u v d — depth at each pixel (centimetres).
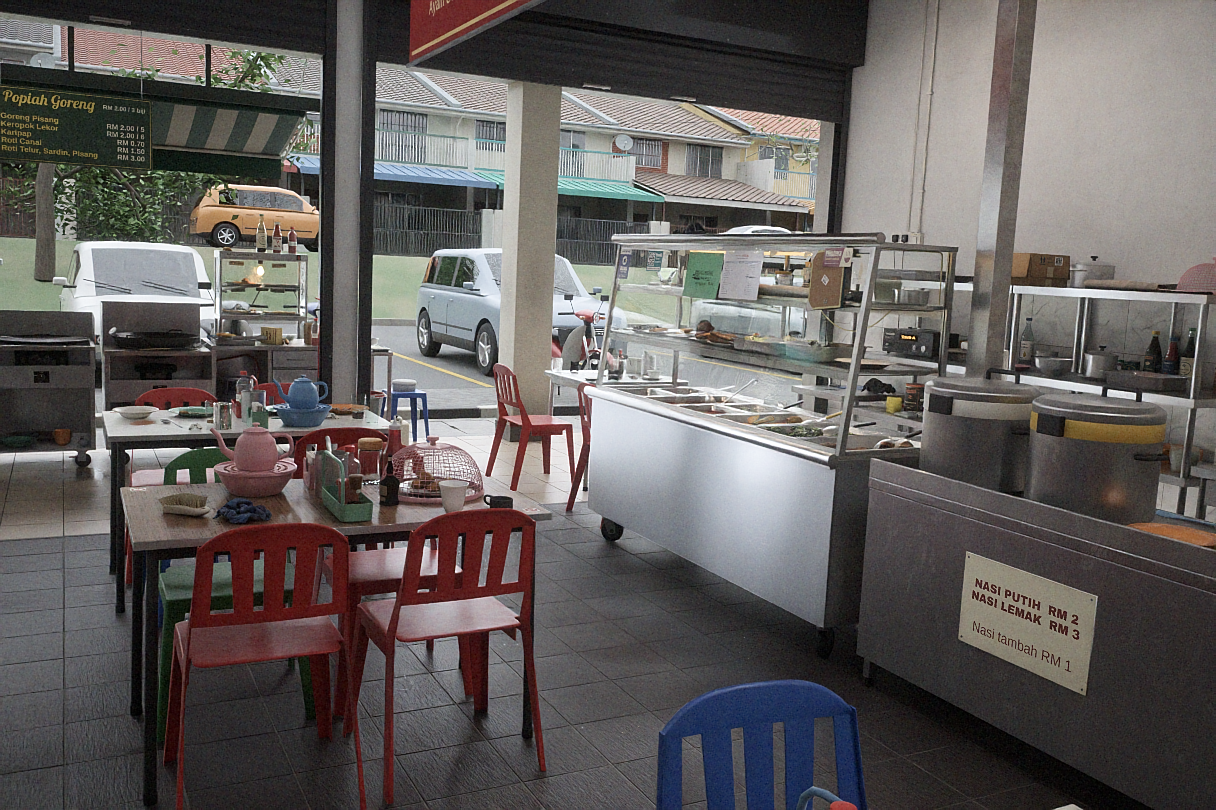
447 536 296.5
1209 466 451.5
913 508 370.7
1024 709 329.1
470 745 335.3
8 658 386.7
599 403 579.6
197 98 779.5
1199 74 504.8
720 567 474.9
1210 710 275.4
